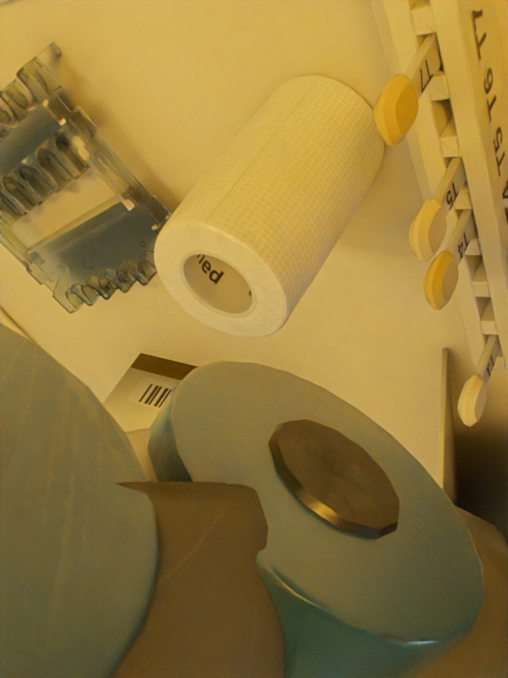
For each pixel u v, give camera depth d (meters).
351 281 0.278
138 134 0.272
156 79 0.247
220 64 0.228
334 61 0.208
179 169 0.276
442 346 0.281
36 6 0.248
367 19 0.193
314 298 0.297
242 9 0.209
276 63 0.218
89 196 0.319
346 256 0.268
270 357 0.349
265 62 0.220
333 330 0.308
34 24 0.255
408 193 0.232
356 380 0.328
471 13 0.157
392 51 0.191
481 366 0.215
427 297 0.177
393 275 0.264
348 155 0.201
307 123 0.198
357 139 0.205
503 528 0.367
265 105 0.211
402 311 0.277
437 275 0.174
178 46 0.231
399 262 0.257
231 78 0.231
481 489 0.348
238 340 0.352
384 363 0.308
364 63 0.204
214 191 0.182
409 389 0.314
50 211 0.344
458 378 0.292
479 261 0.212
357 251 0.263
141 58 0.243
